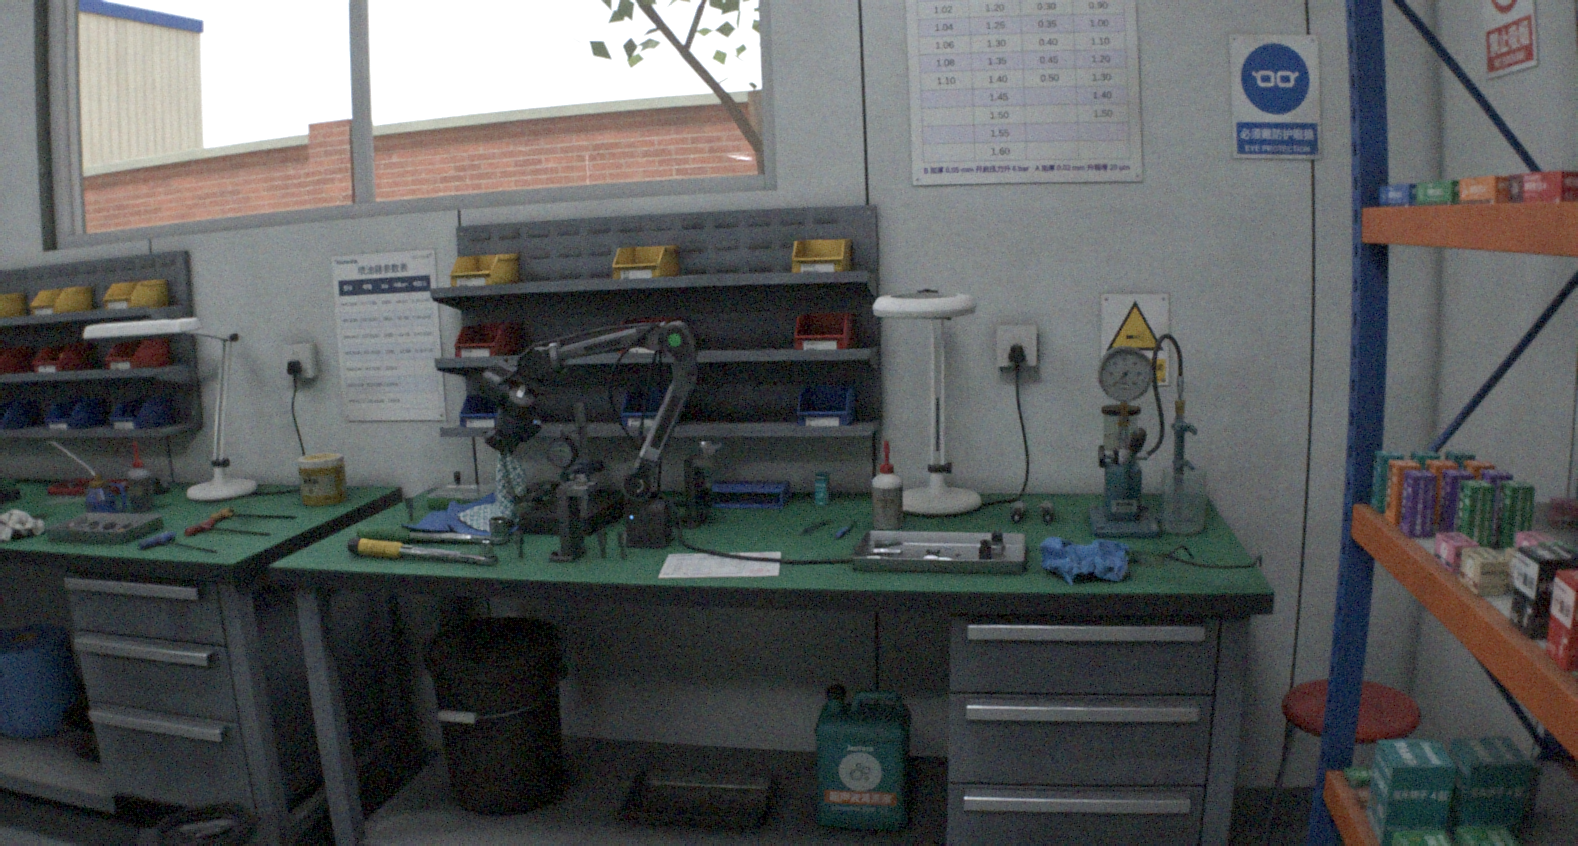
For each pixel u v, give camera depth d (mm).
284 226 2833
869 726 2291
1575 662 930
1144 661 1882
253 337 2909
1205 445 2453
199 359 2960
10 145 2995
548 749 2476
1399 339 2318
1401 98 2226
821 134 2513
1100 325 2459
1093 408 2493
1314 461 2406
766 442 2664
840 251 2522
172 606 2296
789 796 2502
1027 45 2381
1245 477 2446
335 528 2576
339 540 2357
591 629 2842
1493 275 1984
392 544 2196
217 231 2947
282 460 2954
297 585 2164
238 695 2297
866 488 2633
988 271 2490
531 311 2704
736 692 2790
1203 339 2415
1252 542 2466
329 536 2551
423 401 2826
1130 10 2320
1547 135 1701
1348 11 1513
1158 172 2374
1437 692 2263
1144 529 2149
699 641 2786
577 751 2766
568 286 2506
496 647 2459
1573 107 1592
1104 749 1923
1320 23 2238
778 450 2661
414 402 2832
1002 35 2388
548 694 2393
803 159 2532
